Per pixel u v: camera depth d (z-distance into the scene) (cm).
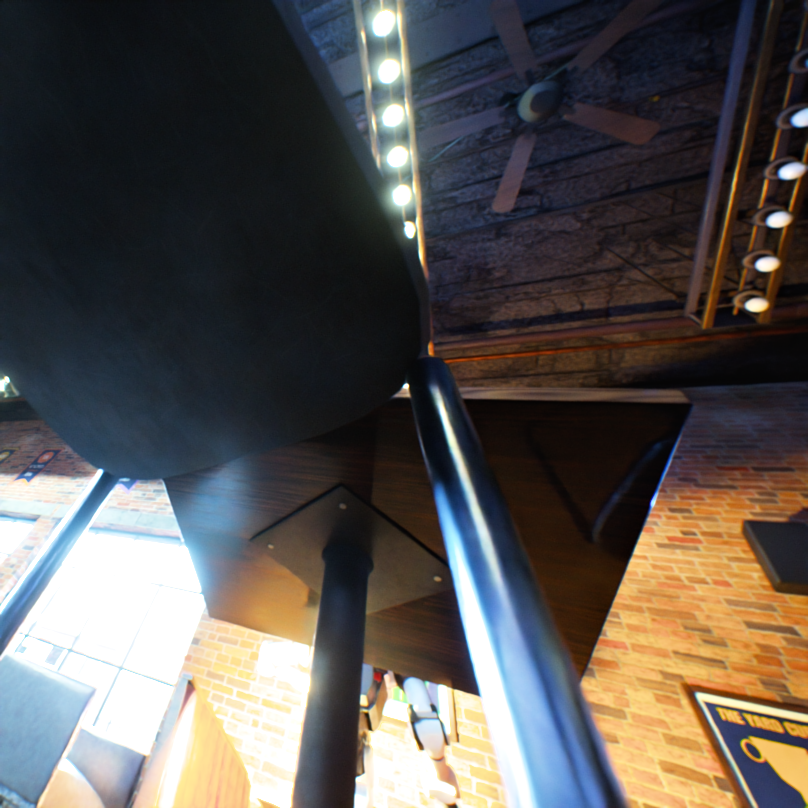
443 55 353.3
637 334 432.0
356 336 26.2
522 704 11.1
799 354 390.7
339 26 401.0
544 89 289.4
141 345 33.8
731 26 313.2
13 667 210.3
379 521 71.8
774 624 260.5
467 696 279.1
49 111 26.6
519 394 53.9
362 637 66.5
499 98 382.7
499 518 15.7
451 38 346.1
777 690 236.6
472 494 16.7
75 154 27.5
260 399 31.8
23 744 176.8
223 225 25.9
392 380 26.8
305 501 77.2
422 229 318.8
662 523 332.0
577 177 388.8
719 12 312.2
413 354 25.4
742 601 275.0
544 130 360.5
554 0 314.2
